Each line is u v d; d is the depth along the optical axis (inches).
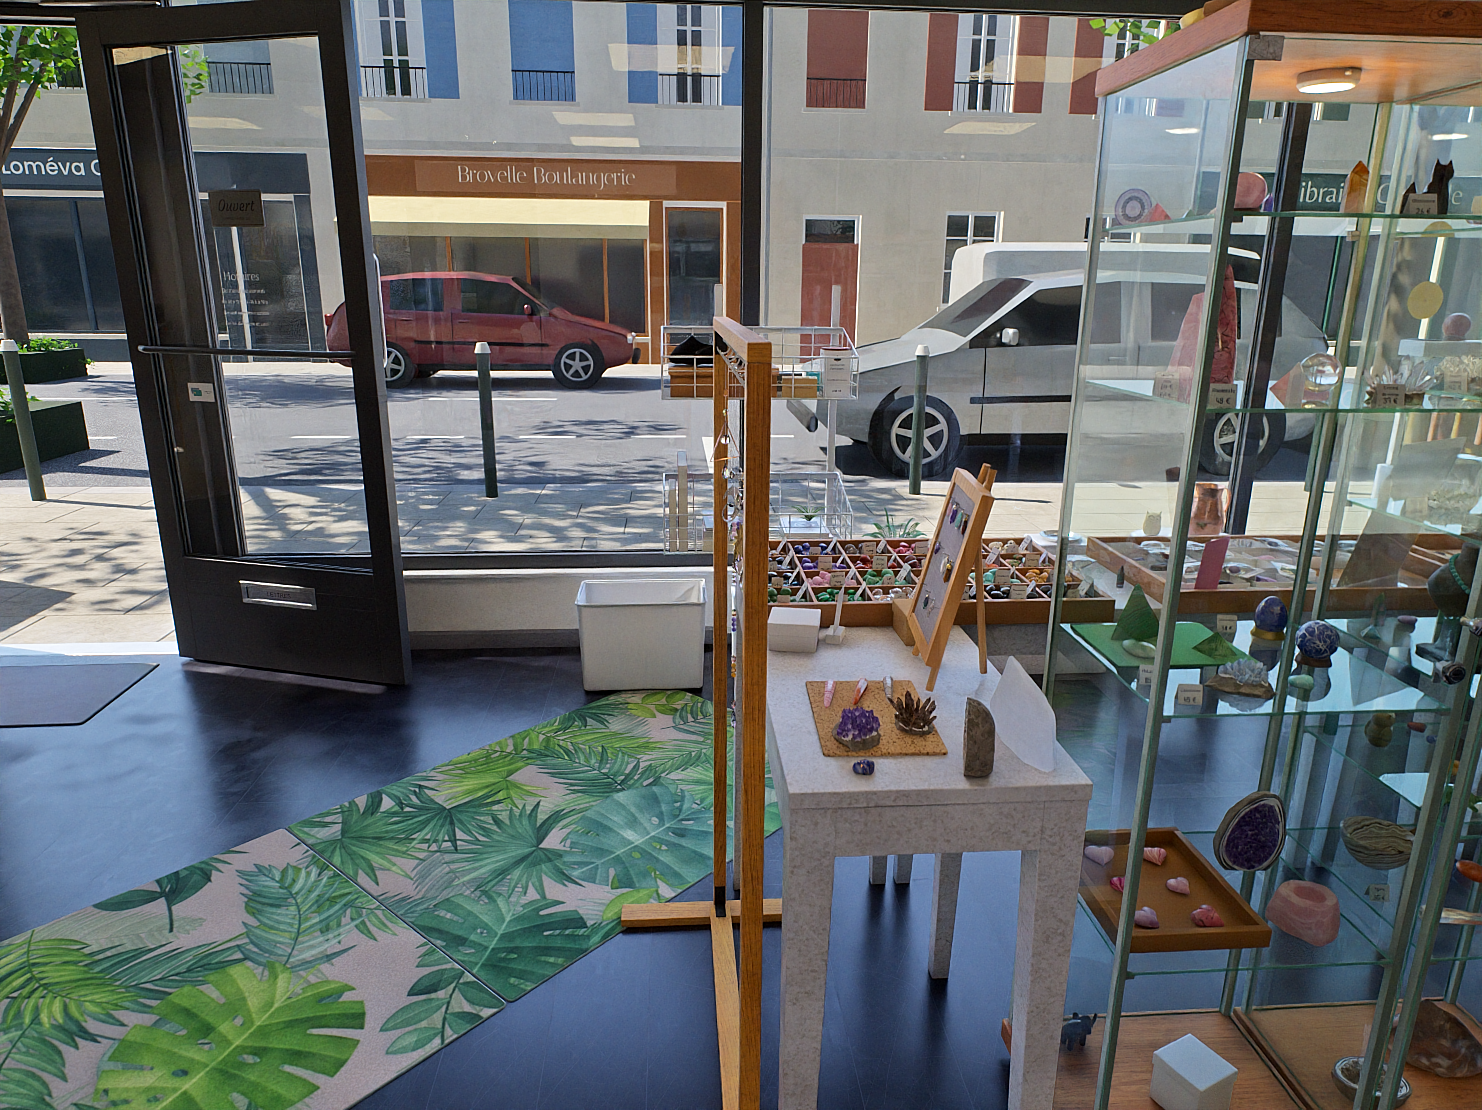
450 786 104.63
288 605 131.20
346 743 114.39
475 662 139.16
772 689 54.34
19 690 127.75
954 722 50.45
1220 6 40.69
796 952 45.72
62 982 74.91
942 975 76.38
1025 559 73.91
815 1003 46.62
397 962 77.49
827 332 128.88
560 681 132.83
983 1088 66.05
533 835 95.49
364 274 115.23
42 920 82.33
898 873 88.21
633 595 137.02
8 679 131.21
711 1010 72.90
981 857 92.81
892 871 90.45
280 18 109.44
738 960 78.32
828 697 51.97
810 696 52.99
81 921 82.04
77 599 164.70
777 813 99.91
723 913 81.53
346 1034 70.05
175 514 132.21
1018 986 48.86
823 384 119.90
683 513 122.56
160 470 130.81
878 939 81.01
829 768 45.51
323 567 128.77
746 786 45.37
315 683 131.34
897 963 78.16
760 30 126.18
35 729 117.14
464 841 94.37
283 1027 70.65
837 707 51.64
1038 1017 47.89
